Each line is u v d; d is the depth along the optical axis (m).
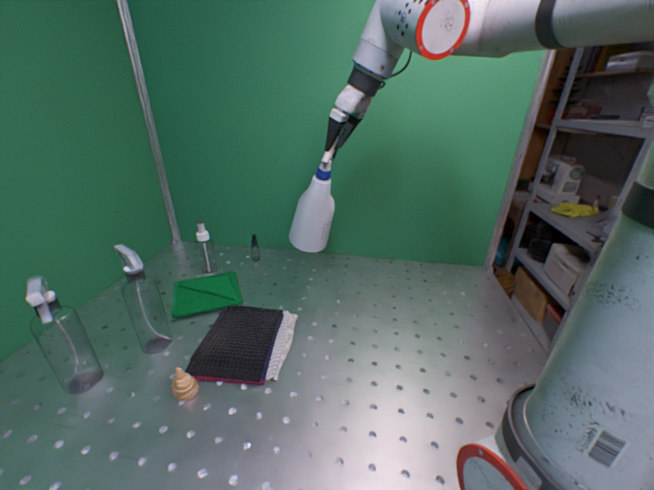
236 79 0.879
